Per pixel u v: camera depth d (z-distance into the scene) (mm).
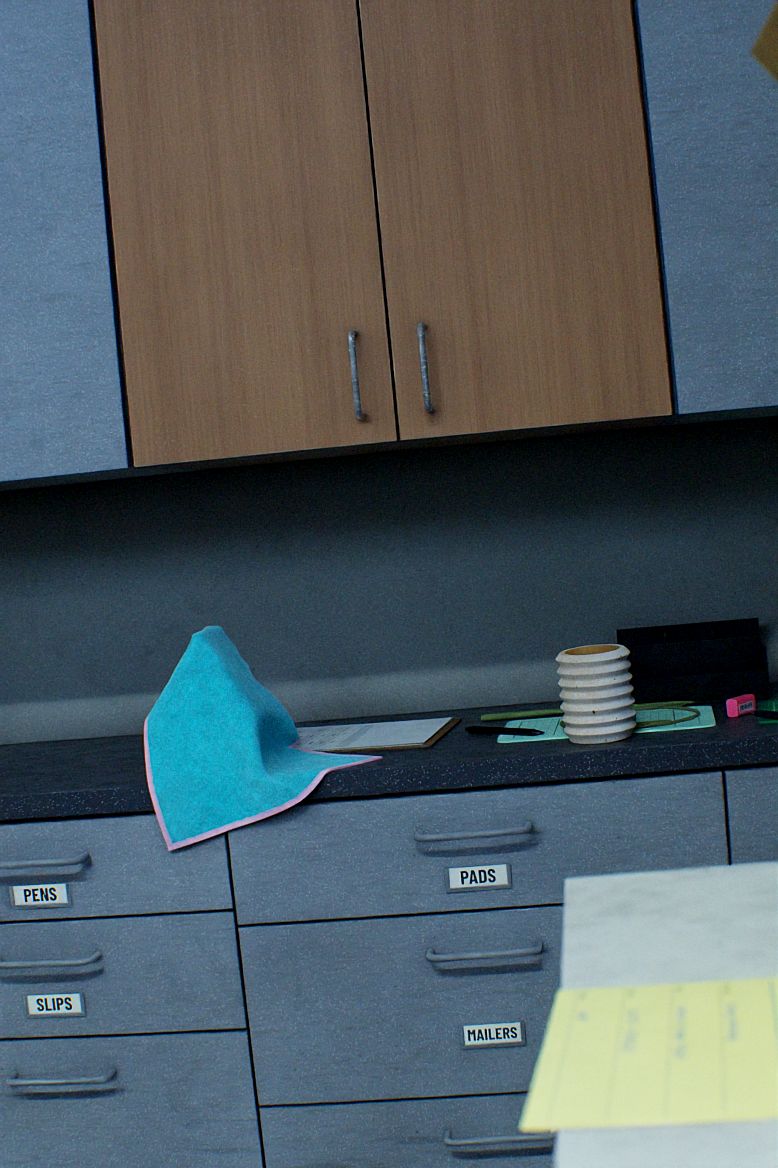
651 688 2257
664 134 1898
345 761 2035
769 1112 431
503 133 1915
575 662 1991
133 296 1969
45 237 1974
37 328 1982
